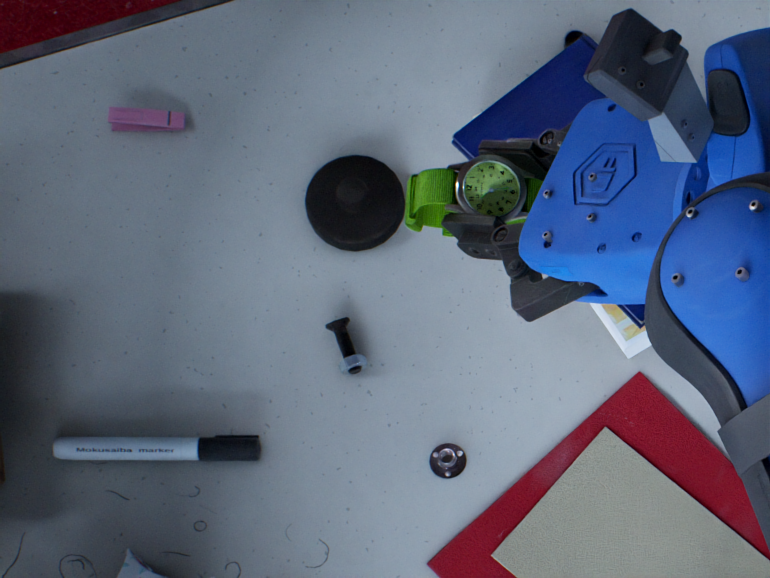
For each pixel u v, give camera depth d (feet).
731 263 2.798
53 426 4.832
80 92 5.092
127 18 5.162
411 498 4.829
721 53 3.250
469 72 5.169
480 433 4.887
